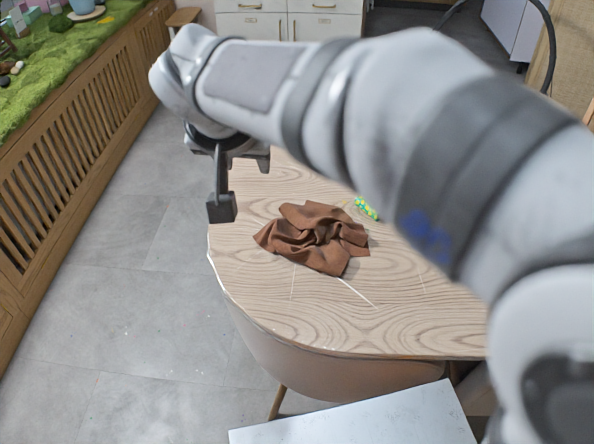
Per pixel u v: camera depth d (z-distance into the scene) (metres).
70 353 1.436
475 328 0.676
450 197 0.094
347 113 0.115
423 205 0.103
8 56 1.816
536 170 0.082
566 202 0.077
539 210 0.080
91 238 1.838
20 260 1.461
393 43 0.108
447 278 0.110
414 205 0.106
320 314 0.704
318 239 0.793
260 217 0.868
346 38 0.139
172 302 1.596
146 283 1.660
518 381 0.081
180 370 1.398
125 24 2.100
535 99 0.092
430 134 0.095
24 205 1.470
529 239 0.082
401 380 0.747
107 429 1.248
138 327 1.517
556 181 0.079
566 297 0.067
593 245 0.066
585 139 0.085
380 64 0.106
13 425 1.237
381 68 0.105
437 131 0.094
